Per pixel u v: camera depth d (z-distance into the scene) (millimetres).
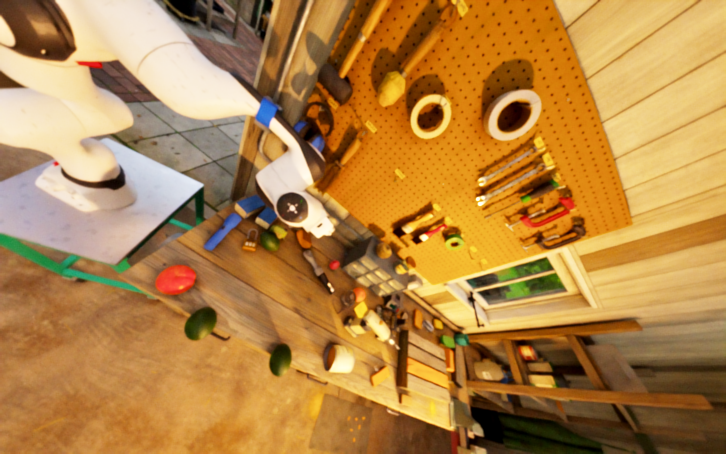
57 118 316
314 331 656
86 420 618
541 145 465
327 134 558
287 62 505
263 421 973
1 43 171
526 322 1064
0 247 658
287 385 1138
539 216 594
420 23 381
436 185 630
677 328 763
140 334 833
